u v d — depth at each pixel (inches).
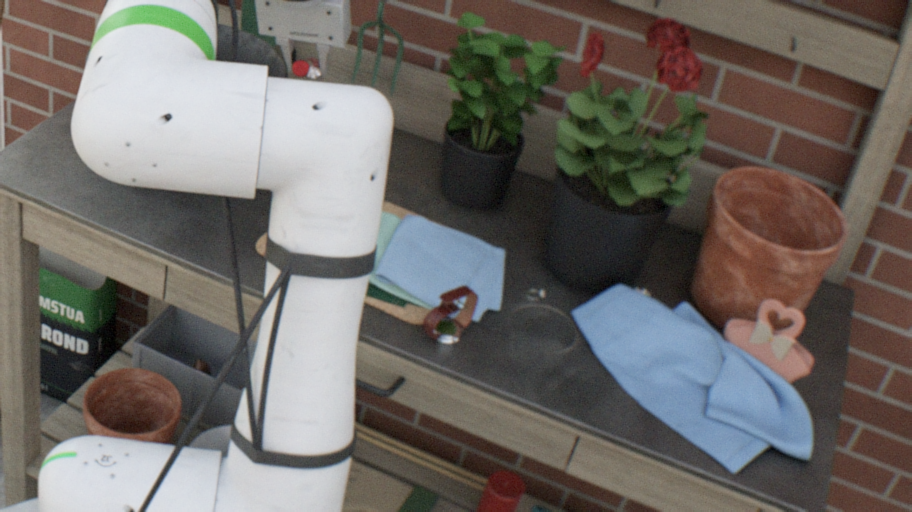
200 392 80.50
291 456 40.90
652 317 51.24
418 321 53.99
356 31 72.06
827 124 54.45
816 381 48.36
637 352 50.79
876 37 48.94
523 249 58.99
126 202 63.42
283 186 40.37
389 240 58.47
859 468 59.78
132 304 96.07
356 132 39.03
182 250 59.61
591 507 74.87
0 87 98.11
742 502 44.50
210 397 38.77
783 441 44.35
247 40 70.02
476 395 51.87
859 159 51.90
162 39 42.06
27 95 93.23
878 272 55.14
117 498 42.83
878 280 55.29
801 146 55.95
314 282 40.14
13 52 92.14
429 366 51.75
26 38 90.59
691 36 58.03
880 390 57.26
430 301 54.70
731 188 54.57
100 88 40.81
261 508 41.74
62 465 43.94
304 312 40.50
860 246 55.43
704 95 58.82
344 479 42.20
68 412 82.96
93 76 41.65
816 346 50.57
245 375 42.23
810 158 55.82
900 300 54.69
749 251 49.29
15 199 65.08
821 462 43.73
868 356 57.17
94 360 91.89
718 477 43.84
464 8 66.60
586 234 53.97
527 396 49.30
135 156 40.22
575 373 50.41
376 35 71.26
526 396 49.31
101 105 40.43
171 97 39.84
